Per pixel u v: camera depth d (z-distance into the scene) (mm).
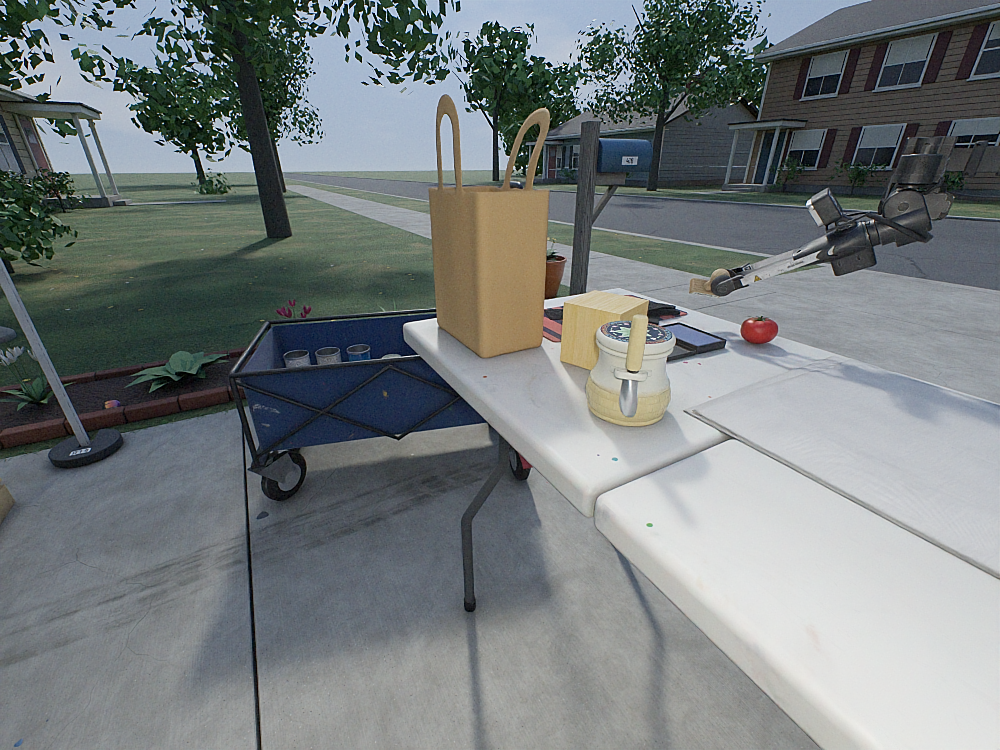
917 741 245
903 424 534
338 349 1644
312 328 1674
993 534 374
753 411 560
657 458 486
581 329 678
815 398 590
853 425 531
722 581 340
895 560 357
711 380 659
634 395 514
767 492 432
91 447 1726
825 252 692
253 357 1382
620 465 473
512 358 739
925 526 385
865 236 662
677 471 463
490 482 989
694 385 644
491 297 695
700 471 462
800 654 289
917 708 260
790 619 311
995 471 451
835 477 445
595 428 540
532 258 707
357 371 1317
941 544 368
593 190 2997
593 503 447
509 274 697
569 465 475
